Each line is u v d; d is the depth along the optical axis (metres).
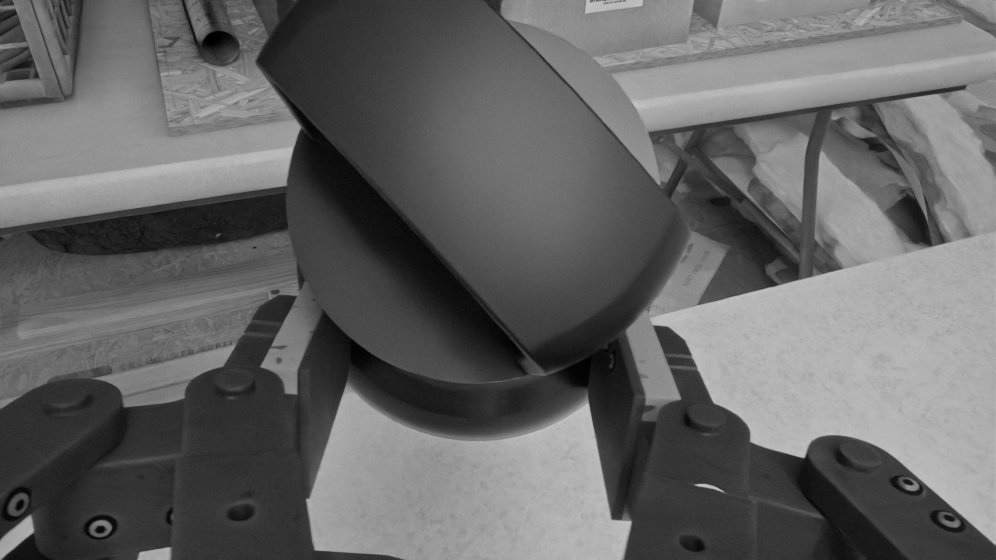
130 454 0.097
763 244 2.025
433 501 0.439
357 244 0.110
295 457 0.084
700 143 2.000
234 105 0.922
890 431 0.491
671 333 0.141
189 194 0.864
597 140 0.085
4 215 0.811
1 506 0.082
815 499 0.100
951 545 0.089
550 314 0.084
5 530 0.083
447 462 0.459
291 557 0.071
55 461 0.088
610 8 1.026
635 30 1.063
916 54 1.137
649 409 0.114
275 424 0.097
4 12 0.936
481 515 0.434
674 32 1.090
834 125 1.852
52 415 0.095
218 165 0.856
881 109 1.769
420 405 0.151
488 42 0.086
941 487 0.461
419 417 0.153
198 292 1.743
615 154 0.085
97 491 0.096
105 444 0.096
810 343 0.547
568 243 0.084
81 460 0.092
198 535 0.072
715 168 1.776
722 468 0.098
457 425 0.153
